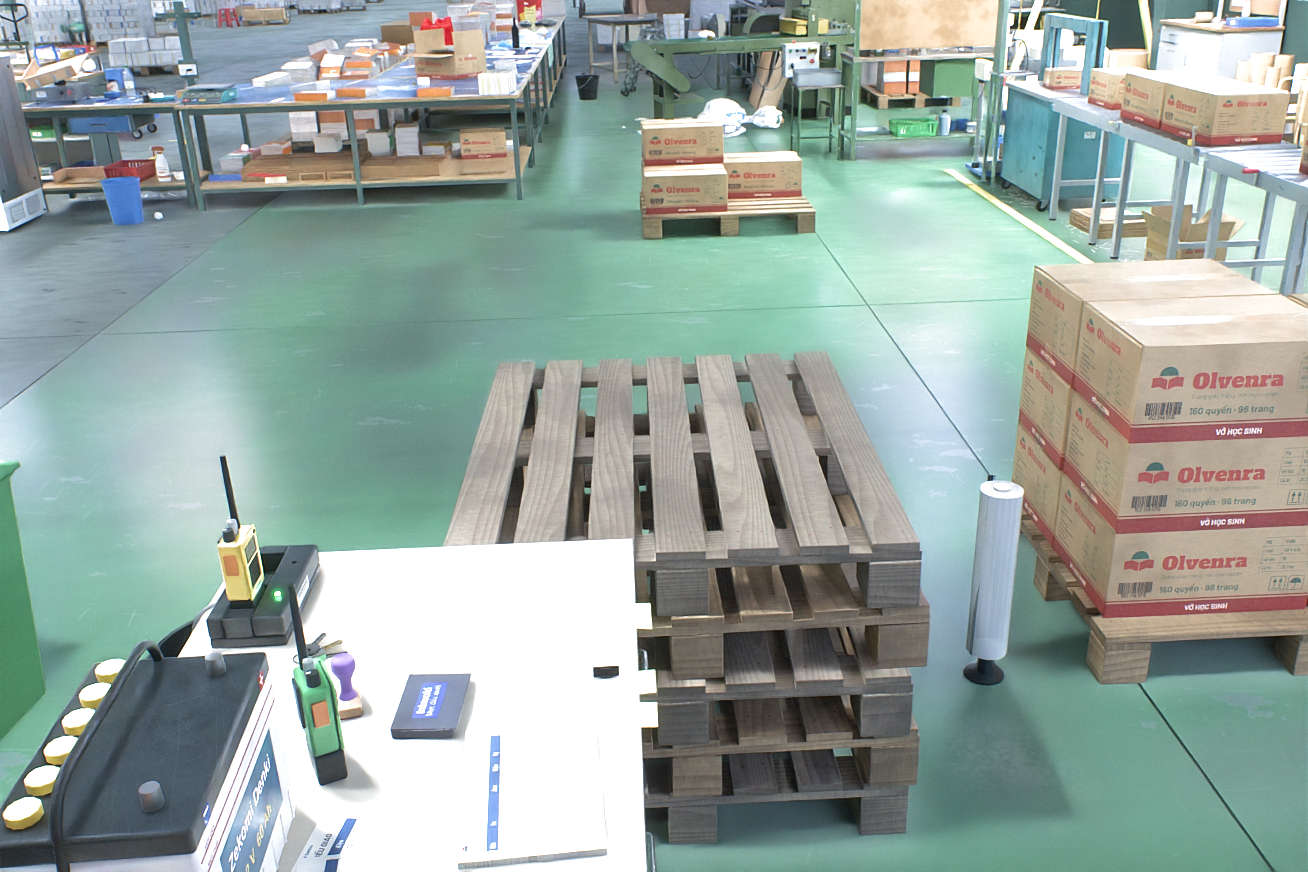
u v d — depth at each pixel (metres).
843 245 7.080
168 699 1.085
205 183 8.616
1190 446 2.741
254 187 8.498
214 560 3.624
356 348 5.513
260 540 3.739
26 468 4.321
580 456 2.607
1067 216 7.625
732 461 2.510
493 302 6.160
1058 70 7.742
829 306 5.928
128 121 8.443
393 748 1.326
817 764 2.438
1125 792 2.537
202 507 3.974
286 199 8.882
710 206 7.384
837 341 5.409
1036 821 2.462
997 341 5.345
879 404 4.670
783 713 2.406
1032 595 3.298
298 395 4.951
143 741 1.028
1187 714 2.782
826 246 7.069
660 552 2.147
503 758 1.290
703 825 2.410
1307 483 2.794
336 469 4.234
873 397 4.743
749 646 2.352
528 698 1.406
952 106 12.554
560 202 8.492
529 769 1.272
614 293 6.253
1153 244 6.361
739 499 2.339
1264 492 2.799
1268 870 2.317
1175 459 2.753
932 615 3.216
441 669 1.468
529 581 1.665
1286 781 2.555
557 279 6.546
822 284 6.301
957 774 2.607
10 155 8.114
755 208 7.464
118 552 3.691
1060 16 7.794
